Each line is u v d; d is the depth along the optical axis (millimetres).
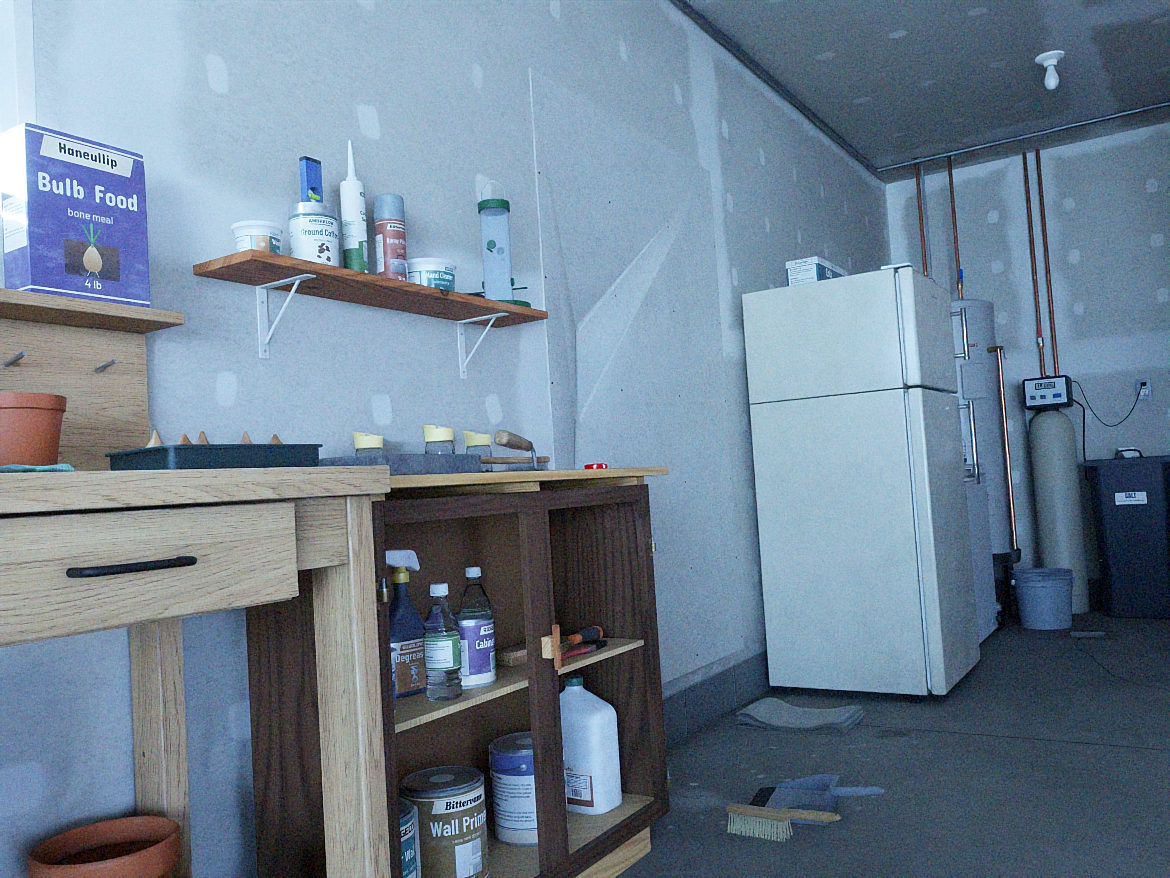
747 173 4063
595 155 2978
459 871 1738
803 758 2863
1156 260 5233
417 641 1775
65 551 945
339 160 2063
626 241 3103
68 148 1427
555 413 2677
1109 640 4383
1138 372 5275
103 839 1420
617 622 2276
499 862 1886
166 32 1727
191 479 1053
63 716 1477
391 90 2221
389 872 1294
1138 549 4911
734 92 4011
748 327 3777
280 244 1766
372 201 2139
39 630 918
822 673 3606
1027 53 4212
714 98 3825
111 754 1536
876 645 3498
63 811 1466
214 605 1082
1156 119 5152
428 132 2321
